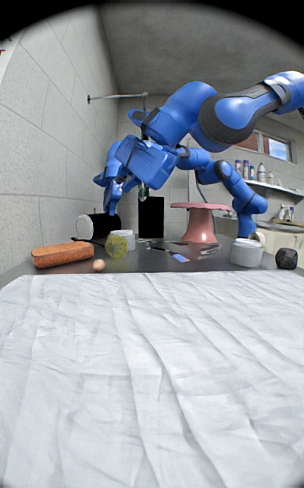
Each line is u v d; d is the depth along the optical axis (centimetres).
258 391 7.6
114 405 7.5
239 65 74.6
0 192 26.0
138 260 34.6
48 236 48.9
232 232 163.4
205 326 14.3
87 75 52.2
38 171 39.0
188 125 29.7
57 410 6.7
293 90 17.2
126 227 202.0
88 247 34.0
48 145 41.0
